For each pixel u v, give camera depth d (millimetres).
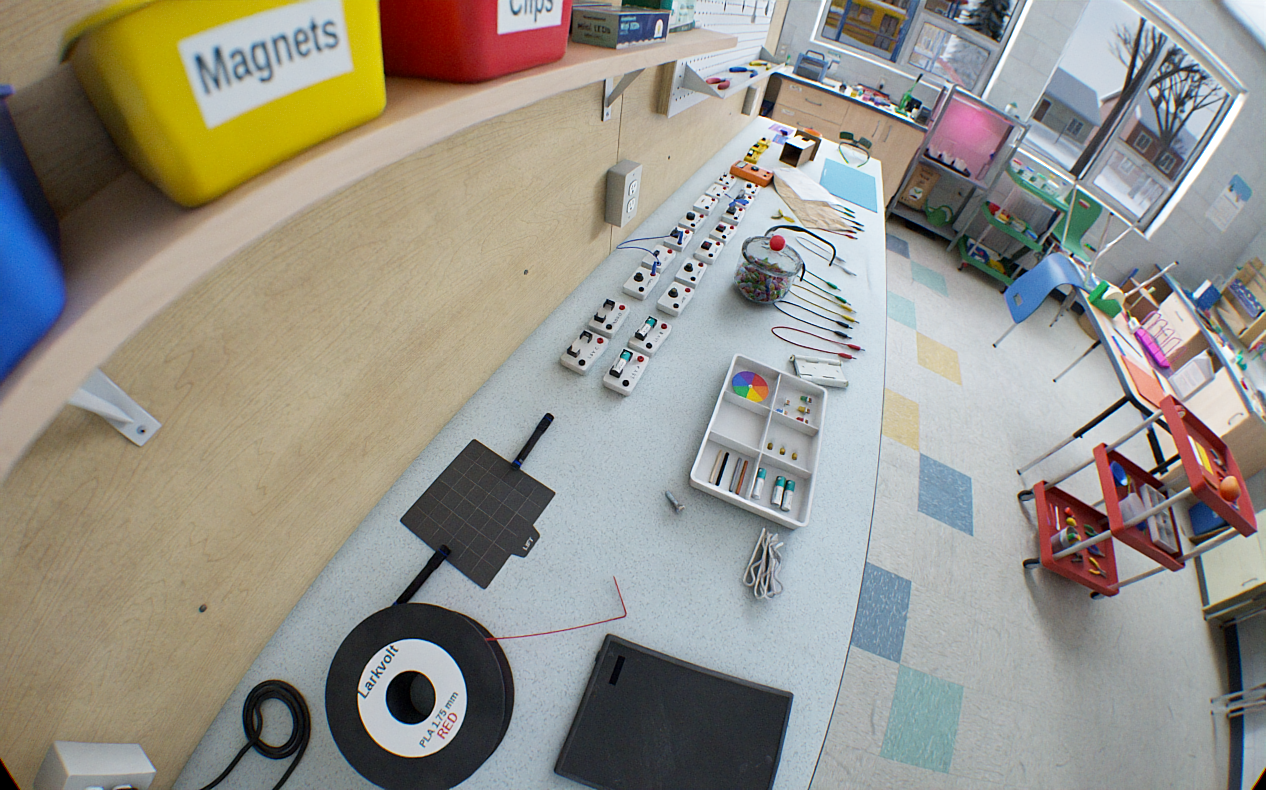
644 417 639
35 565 104
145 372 182
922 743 876
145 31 53
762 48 1194
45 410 59
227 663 297
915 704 957
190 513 240
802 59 2426
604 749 353
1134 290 1214
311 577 411
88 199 112
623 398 657
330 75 122
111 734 142
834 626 465
